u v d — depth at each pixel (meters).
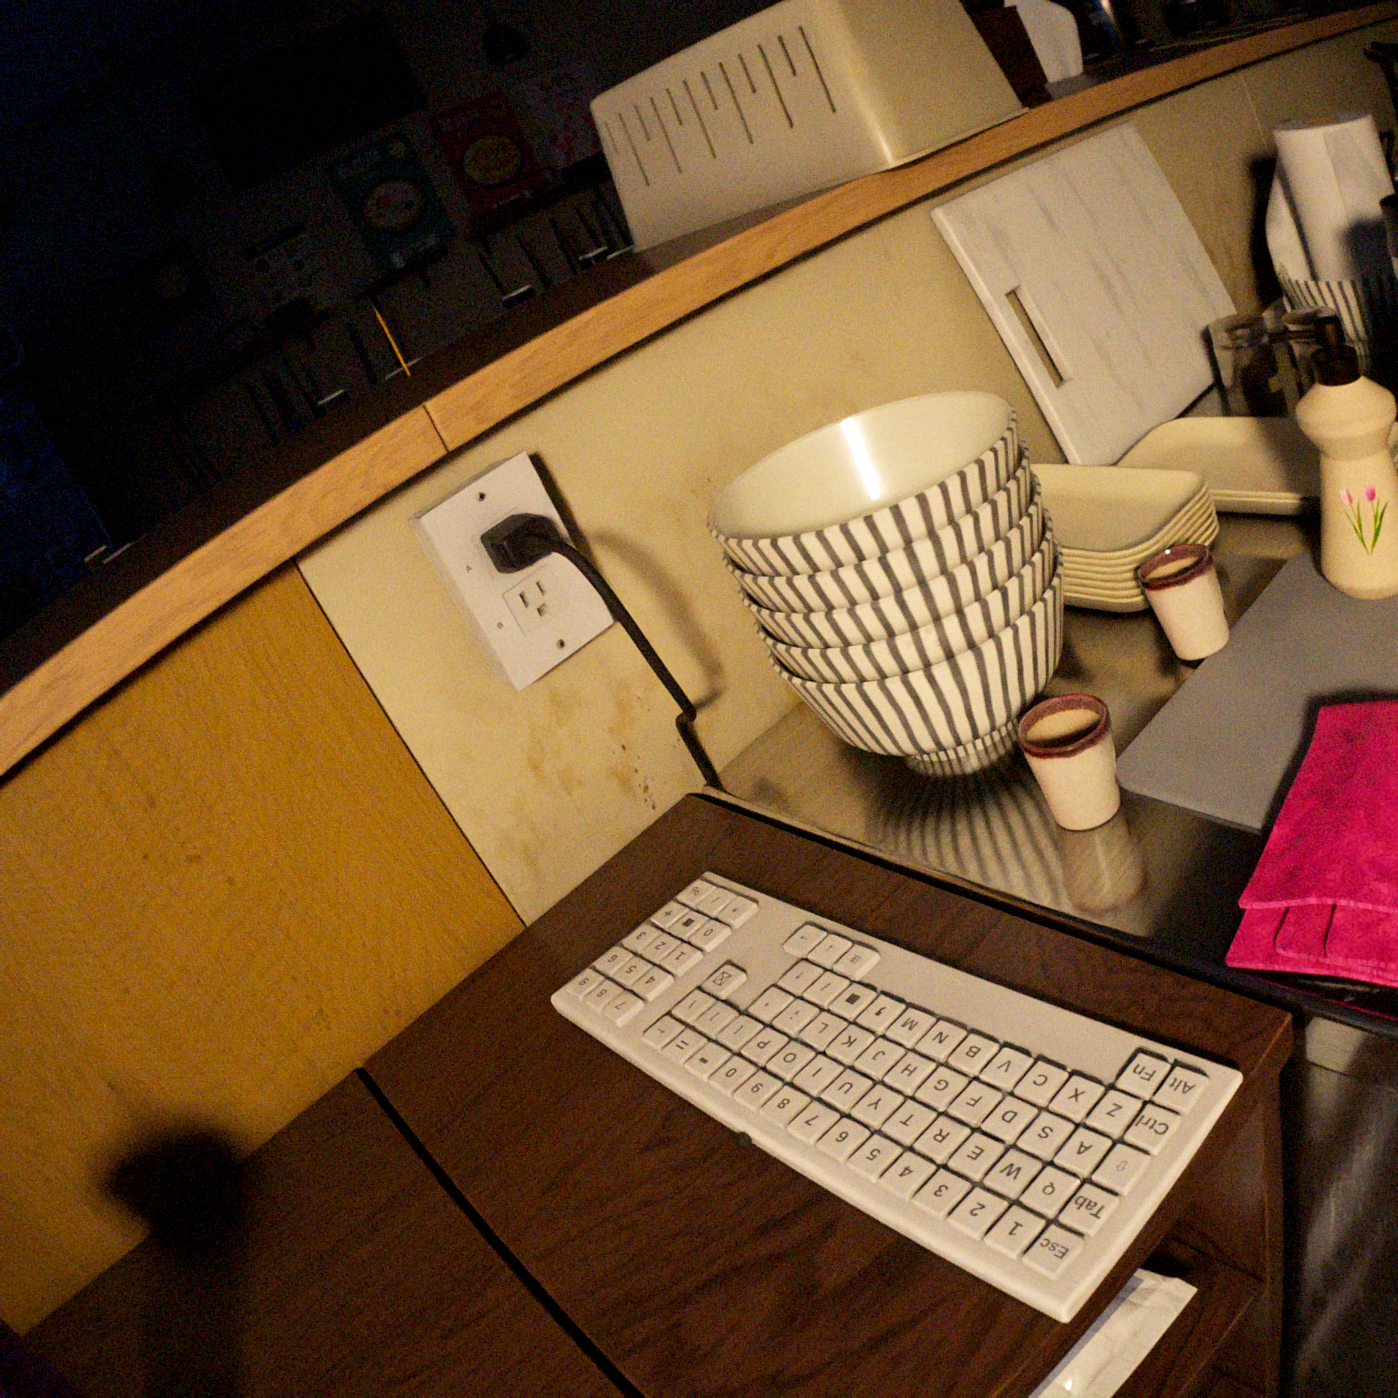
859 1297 0.385
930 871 0.592
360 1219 0.529
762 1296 0.404
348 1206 0.542
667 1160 0.491
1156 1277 0.532
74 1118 0.547
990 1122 0.414
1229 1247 0.527
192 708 0.569
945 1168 0.407
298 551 0.593
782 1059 0.494
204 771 0.578
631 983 0.589
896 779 0.675
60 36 2.684
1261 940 0.431
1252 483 0.771
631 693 0.737
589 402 0.684
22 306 3.471
